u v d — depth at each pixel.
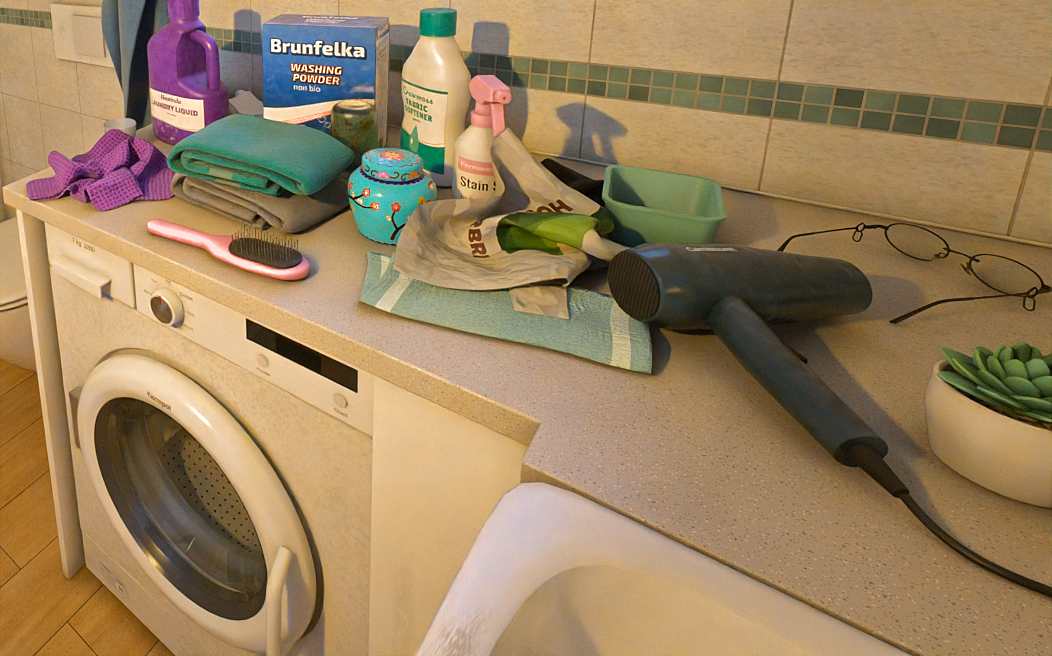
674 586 0.429
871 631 0.393
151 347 1.018
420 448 0.673
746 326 0.579
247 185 0.911
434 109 0.967
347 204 0.943
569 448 0.532
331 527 0.833
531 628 0.433
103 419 1.112
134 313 1.030
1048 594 0.400
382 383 0.688
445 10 0.966
